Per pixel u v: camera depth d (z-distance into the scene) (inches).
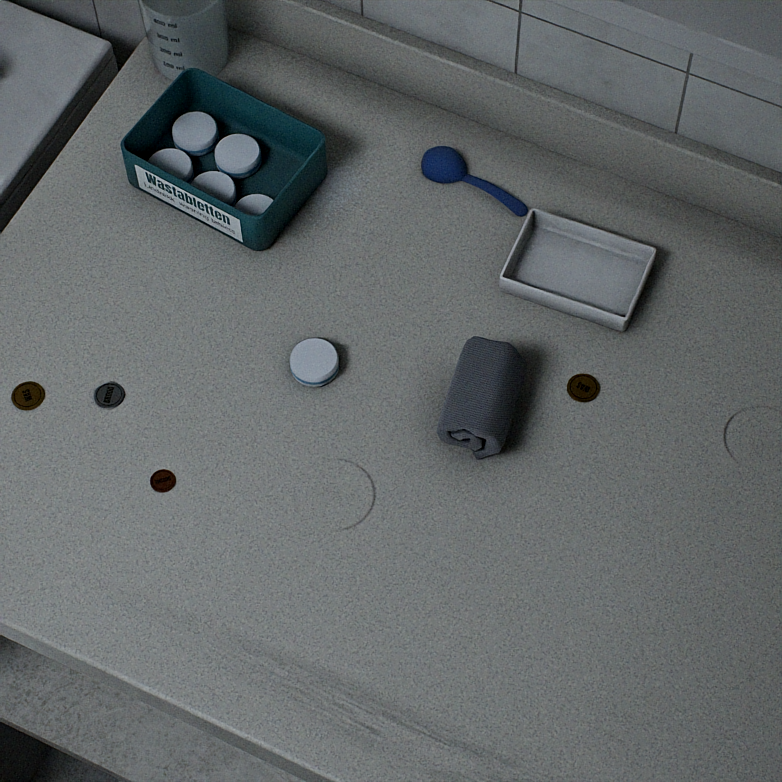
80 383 62.25
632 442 60.92
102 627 57.92
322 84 68.40
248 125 66.99
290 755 55.84
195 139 66.24
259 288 64.04
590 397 61.68
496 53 64.68
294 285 64.09
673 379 62.08
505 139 67.08
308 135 65.18
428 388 62.01
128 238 65.12
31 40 72.07
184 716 57.28
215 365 62.54
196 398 61.92
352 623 57.89
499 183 66.12
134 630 57.86
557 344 62.80
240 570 58.82
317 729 56.21
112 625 57.95
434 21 64.84
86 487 60.33
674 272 64.18
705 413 61.43
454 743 55.95
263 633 57.76
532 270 64.15
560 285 63.83
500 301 63.68
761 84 59.81
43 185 66.27
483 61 65.37
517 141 67.03
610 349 62.68
